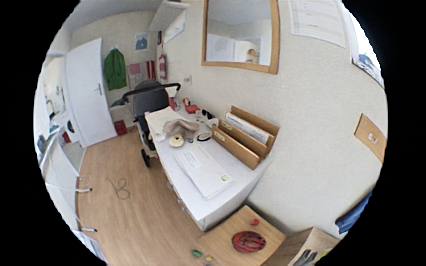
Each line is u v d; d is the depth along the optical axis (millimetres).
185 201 253
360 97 88
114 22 850
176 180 315
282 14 209
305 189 308
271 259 178
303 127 309
